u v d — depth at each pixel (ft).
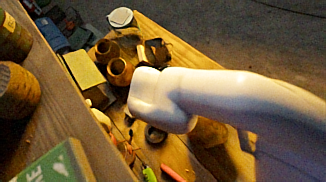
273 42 4.795
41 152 1.058
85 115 1.068
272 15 5.127
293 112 0.861
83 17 7.989
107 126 2.524
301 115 0.863
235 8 5.590
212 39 5.384
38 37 1.589
